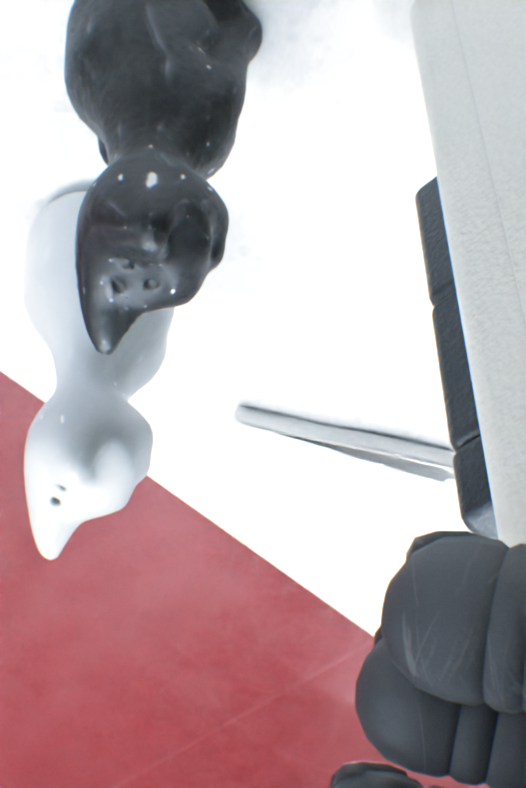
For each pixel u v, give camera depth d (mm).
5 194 395
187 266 282
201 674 2015
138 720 2093
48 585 1885
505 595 111
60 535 333
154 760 2164
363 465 466
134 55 318
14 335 430
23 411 1669
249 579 1872
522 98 268
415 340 429
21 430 1690
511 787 127
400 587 115
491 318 234
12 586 1887
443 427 454
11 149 385
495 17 296
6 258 410
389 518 483
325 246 406
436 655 112
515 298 233
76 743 2136
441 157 281
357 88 371
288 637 1955
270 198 395
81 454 313
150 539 1820
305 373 439
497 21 294
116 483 328
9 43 363
